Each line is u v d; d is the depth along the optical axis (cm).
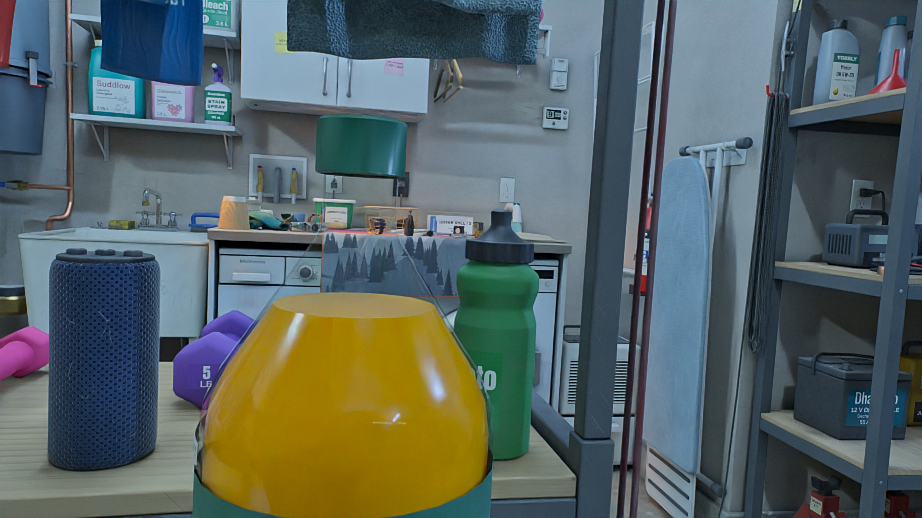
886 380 154.3
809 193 199.5
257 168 279.8
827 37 181.4
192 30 53.2
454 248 230.3
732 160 208.4
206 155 276.7
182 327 223.6
